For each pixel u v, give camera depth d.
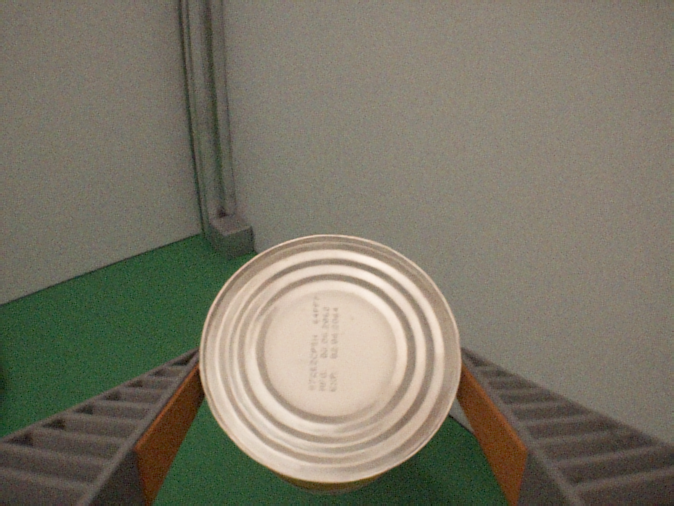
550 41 0.214
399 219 0.352
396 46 0.296
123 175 0.514
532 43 0.222
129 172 0.517
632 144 0.199
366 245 0.158
